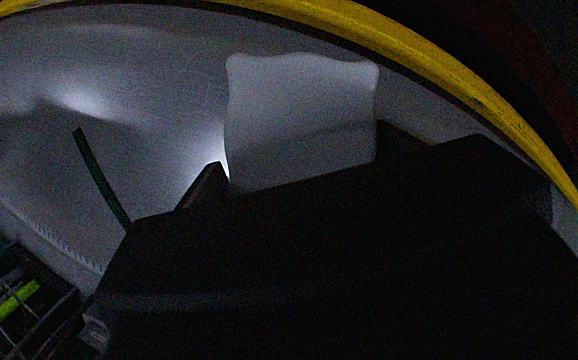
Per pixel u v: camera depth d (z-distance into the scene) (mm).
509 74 155
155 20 127
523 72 99
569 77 61
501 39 85
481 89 101
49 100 127
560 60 59
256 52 139
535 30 58
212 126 147
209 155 150
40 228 148
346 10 90
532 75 92
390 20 92
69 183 144
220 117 146
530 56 77
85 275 1114
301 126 88
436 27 148
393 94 151
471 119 159
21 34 102
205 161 151
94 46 125
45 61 118
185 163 150
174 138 146
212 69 139
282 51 140
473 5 75
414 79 149
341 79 85
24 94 120
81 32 120
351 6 89
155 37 130
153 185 151
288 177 91
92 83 131
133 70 133
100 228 154
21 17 95
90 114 136
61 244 153
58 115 131
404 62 107
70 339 997
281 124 87
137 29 127
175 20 129
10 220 975
